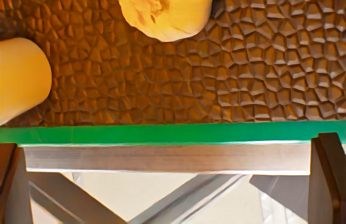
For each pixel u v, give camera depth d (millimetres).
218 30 436
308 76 418
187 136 469
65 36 488
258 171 493
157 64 461
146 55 463
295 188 1302
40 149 576
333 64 409
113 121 487
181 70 454
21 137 534
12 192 229
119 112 483
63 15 484
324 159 235
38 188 737
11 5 502
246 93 438
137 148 533
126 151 538
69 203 735
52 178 755
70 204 734
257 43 427
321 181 233
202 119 456
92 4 472
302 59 417
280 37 419
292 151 478
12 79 470
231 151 499
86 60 485
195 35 444
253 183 1338
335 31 404
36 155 579
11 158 241
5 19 507
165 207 1266
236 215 1683
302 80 420
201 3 407
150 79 466
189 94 456
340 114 414
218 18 434
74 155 562
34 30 498
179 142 473
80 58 486
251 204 1658
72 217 719
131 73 471
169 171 526
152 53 460
